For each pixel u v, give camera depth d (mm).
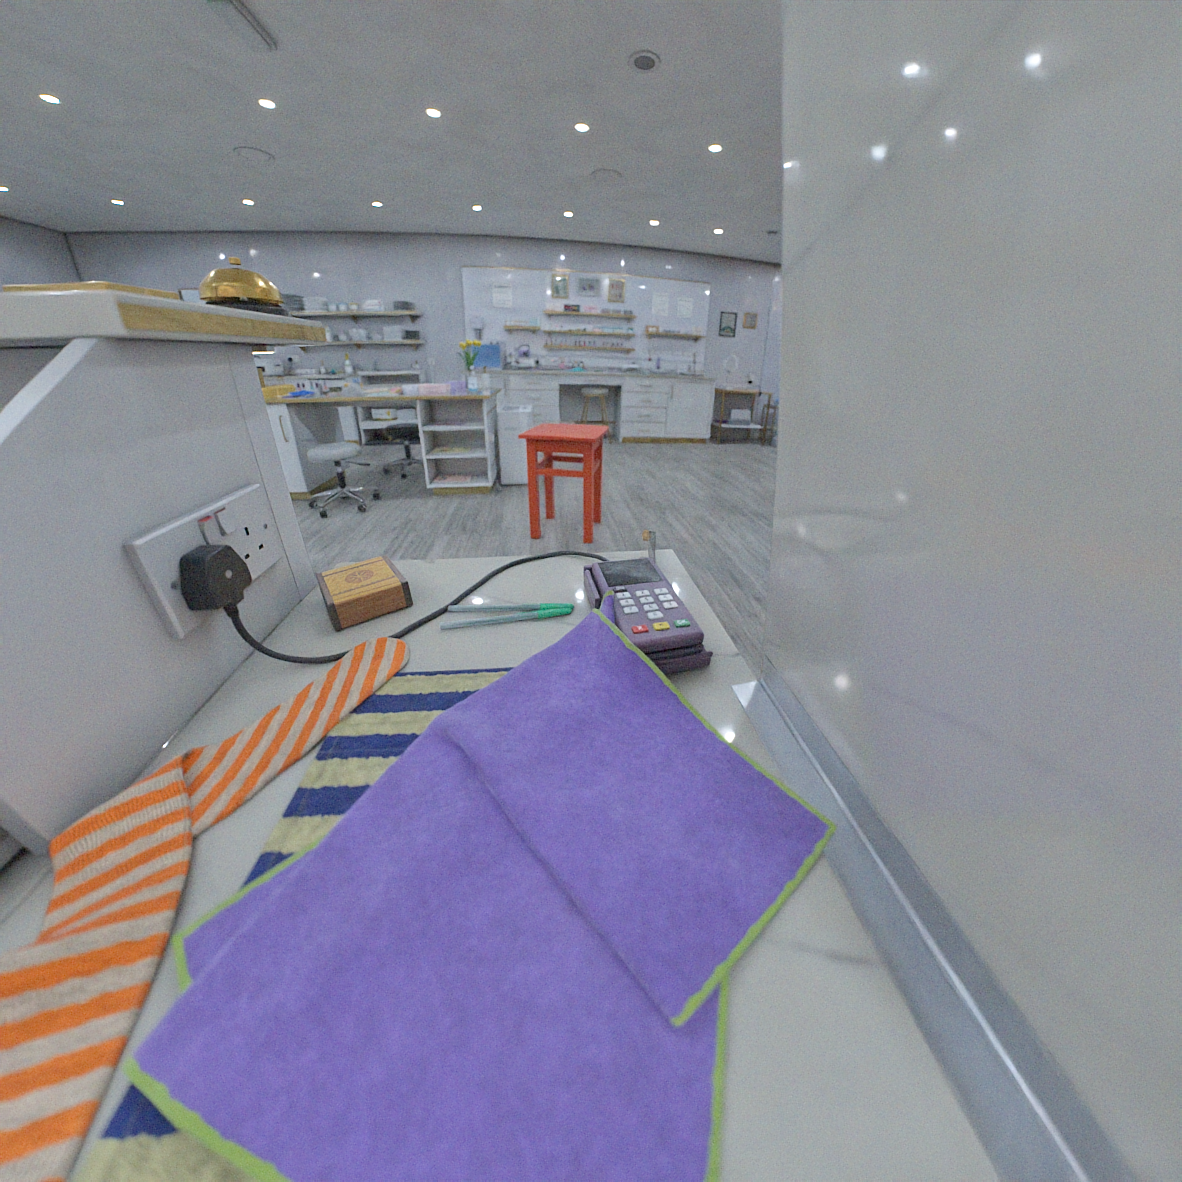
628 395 4999
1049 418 108
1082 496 103
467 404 3095
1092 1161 104
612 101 1972
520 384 4716
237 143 2264
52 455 200
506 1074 135
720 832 235
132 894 172
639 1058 142
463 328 4791
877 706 209
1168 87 69
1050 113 90
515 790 237
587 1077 135
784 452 269
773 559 311
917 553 169
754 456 4909
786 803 253
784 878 210
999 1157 114
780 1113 129
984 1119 123
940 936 172
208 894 183
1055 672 116
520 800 232
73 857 183
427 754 268
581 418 5320
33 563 189
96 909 165
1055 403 106
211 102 1853
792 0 167
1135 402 87
